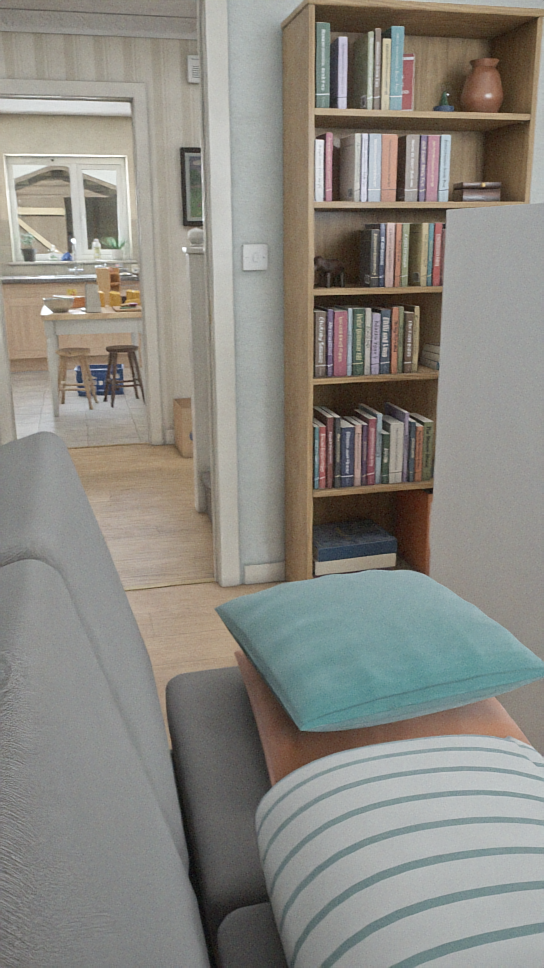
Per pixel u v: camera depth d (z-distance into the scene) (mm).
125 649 1190
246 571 3115
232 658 2583
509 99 2686
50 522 1016
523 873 846
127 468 4734
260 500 3067
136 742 1032
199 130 4818
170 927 713
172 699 1600
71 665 750
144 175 4801
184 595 3042
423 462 2847
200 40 2631
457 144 2844
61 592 854
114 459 4930
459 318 2132
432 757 1046
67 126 8144
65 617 816
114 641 1119
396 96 2493
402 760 1038
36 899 442
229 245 2774
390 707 1198
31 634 717
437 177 2588
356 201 2548
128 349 6400
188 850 1693
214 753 1400
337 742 1258
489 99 2599
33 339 8067
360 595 1402
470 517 2165
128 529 3739
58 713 633
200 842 1230
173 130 4785
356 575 1514
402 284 2654
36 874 458
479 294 2026
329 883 865
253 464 3022
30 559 884
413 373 2735
